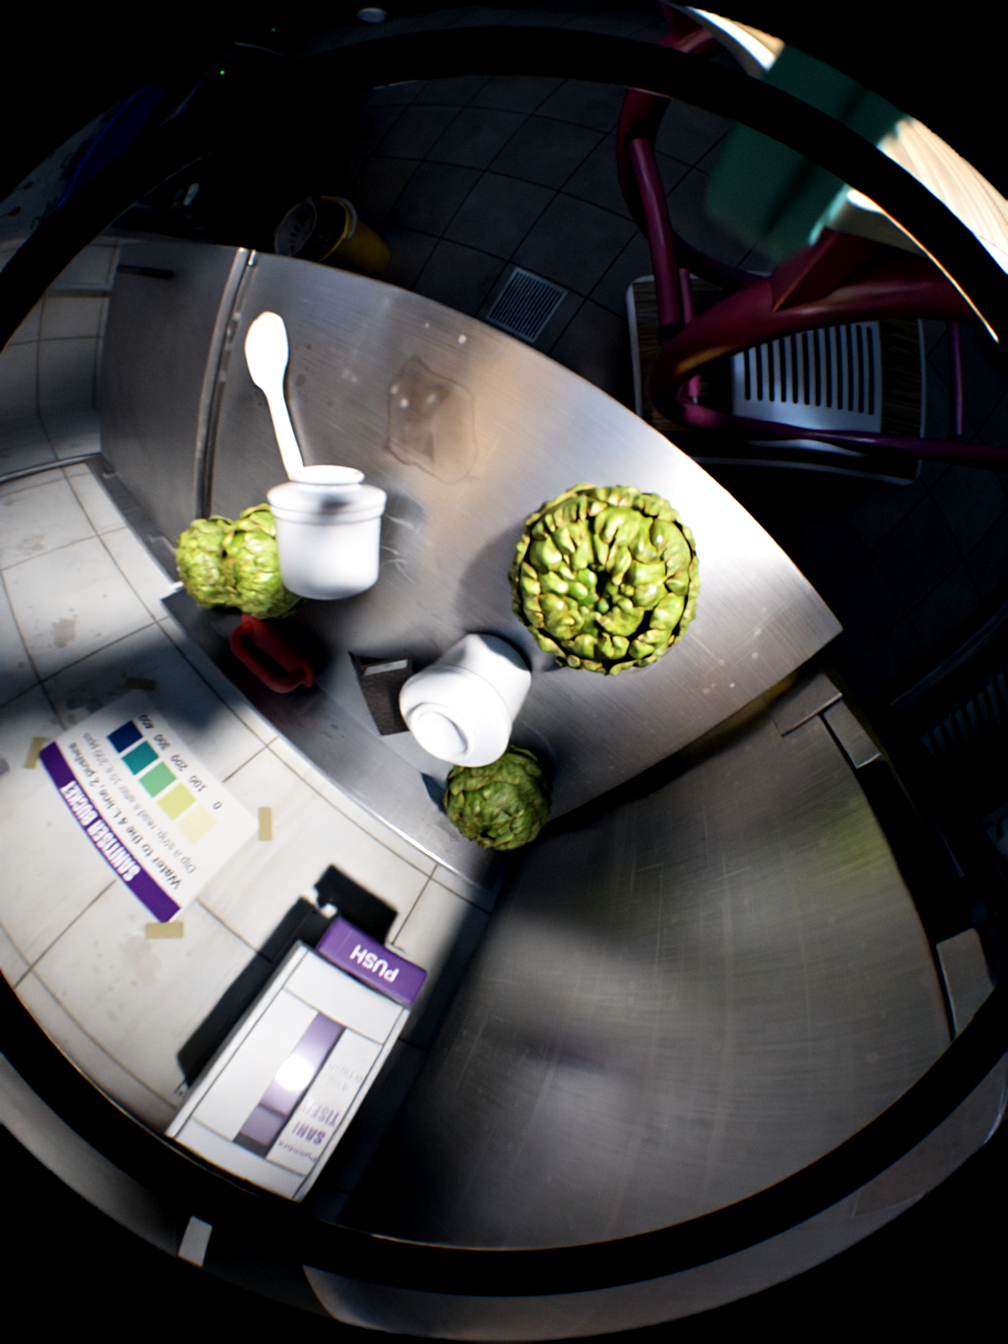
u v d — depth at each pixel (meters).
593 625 0.181
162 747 0.306
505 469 0.240
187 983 0.179
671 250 0.187
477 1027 0.238
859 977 0.073
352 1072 0.152
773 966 0.112
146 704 0.319
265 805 0.350
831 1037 0.062
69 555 0.325
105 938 0.152
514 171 0.461
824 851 0.134
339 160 0.462
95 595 0.335
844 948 0.089
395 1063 0.224
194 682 0.382
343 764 0.428
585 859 0.337
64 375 0.360
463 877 0.413
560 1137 0.098
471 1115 0.145
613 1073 0.123
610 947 0.216
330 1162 0.110
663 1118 0.080
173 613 0.396
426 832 0.430
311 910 0.299
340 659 0.426
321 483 0.216
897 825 0.105
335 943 0.208
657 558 0.150
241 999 0.199
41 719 0.211
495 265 0.674
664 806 0.293
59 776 0.201
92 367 0.427
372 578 0.290
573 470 0.223
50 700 0.229
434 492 0.269
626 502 0.157
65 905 0.141
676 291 0.211
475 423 0.228
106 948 0.147
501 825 0.312
